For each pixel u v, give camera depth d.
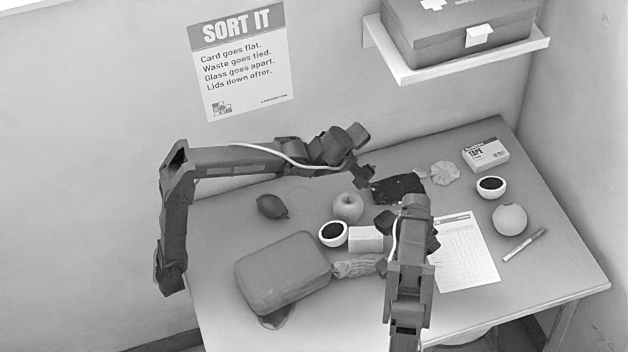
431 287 1.488
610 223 2.004
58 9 1.596
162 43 1.738
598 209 2.041
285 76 1.924
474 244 2.034
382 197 2.111
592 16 1.832
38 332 2.391
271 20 1.783
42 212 2.014
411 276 1.509
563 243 2.027
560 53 2.012
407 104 2.140
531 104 2.236
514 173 2.165
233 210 2.132
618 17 1.738
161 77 1.808
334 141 1.747
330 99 2.033
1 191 1.916
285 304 1.946
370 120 2.141
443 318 1.916
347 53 1.932
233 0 1.712
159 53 1.756
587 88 1.935
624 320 2.068
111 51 1.712
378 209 2.114
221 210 2.134
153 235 2.219
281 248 1.965
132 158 1.970
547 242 2.031
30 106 1.754
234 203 2.145
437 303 1.941
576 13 1.892
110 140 1.903
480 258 2.009
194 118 1.935
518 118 2.338
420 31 1.686
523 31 1.762
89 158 1.925
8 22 1.583
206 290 1.990
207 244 2.071
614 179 1.930
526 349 2.661
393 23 1.758
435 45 1.704
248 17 1.757
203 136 1.990
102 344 2.547
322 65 1.936
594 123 1.948
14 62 1.657
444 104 2.187
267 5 1.749
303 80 1.953
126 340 2.573
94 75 1.745
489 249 2.026
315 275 1.920
